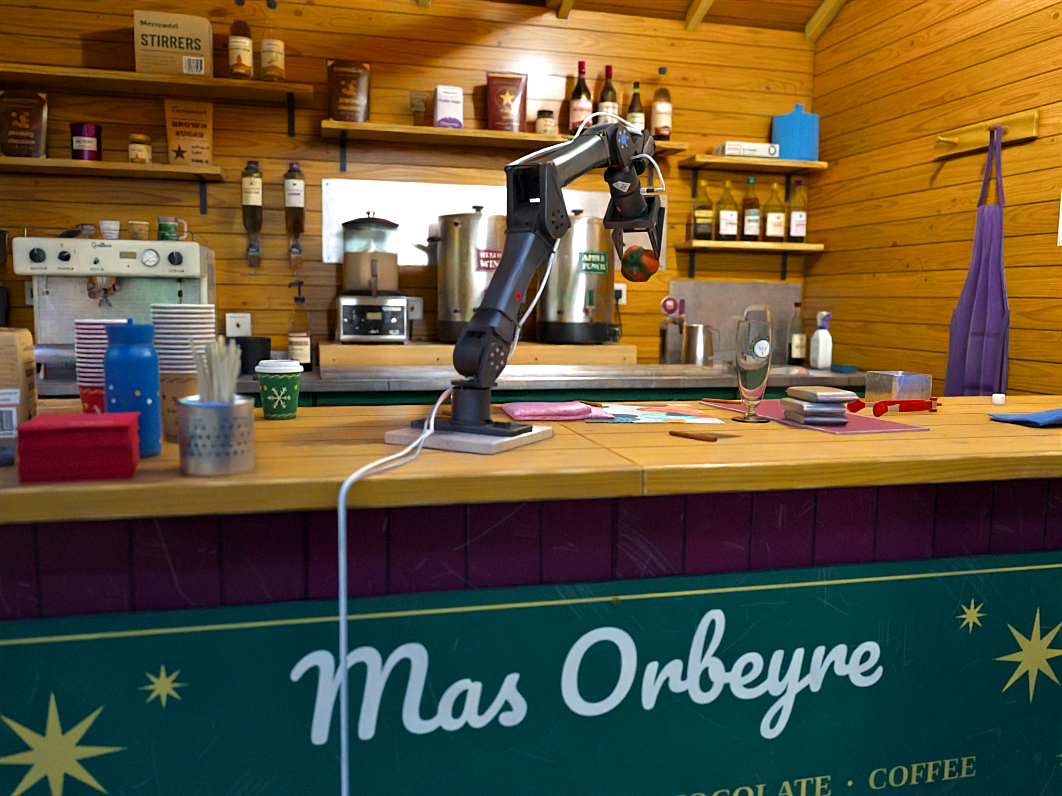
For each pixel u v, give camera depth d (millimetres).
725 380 3173
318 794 1216
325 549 1193
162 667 1146
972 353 2805
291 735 1198
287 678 1188
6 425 1244
